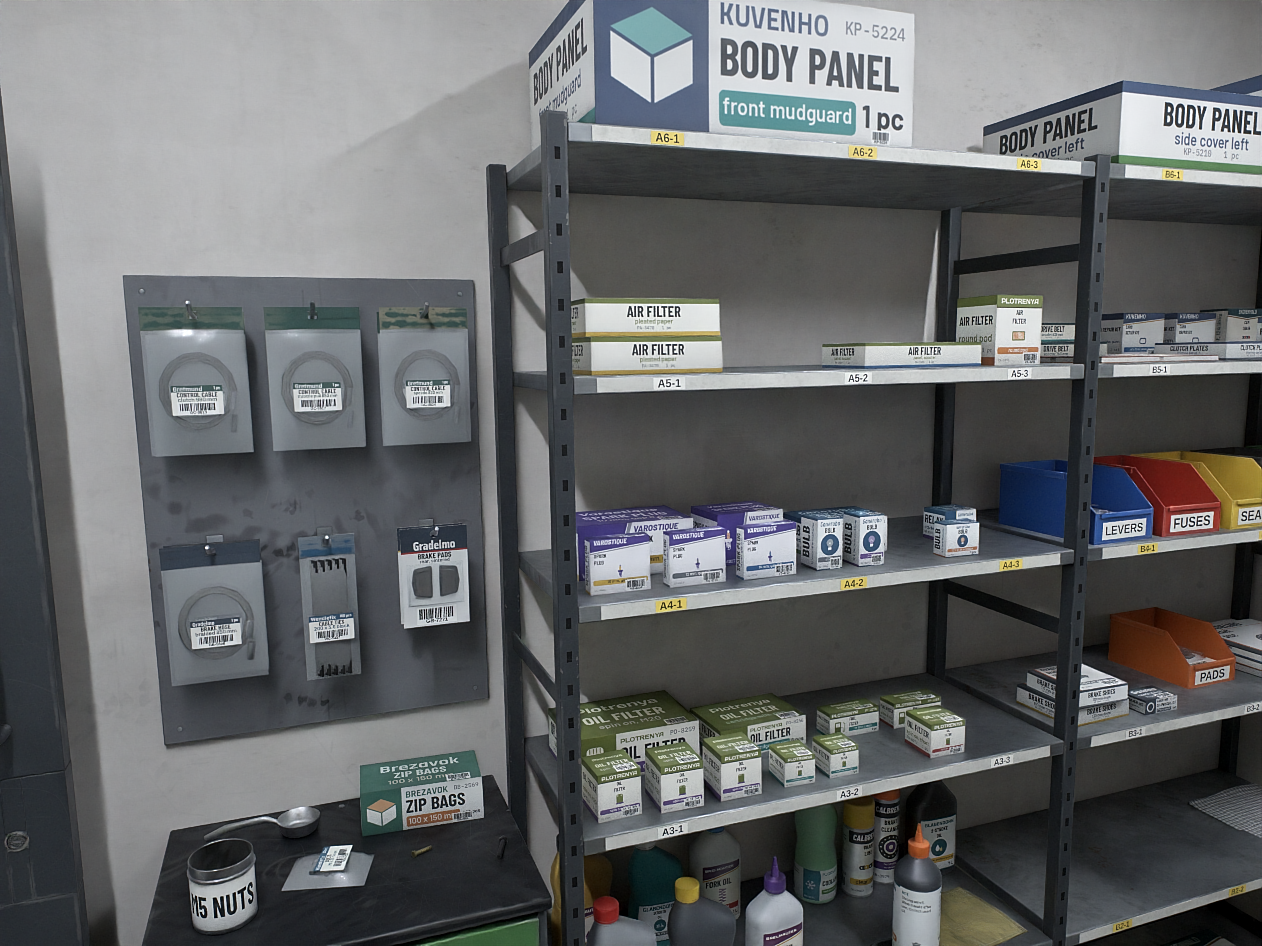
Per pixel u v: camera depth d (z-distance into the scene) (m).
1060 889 1.719
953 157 1.433
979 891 1.890
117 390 1.421
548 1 1.575
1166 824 2.142
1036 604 2.138
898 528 1.839
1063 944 1.741
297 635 1.549
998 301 1.545
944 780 2.107
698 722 1.593
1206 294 2.203
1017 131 1.779
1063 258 1.628
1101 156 1.534
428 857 1.431
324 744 1.601
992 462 2.040
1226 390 2.267
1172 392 2.204
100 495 1.431
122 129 1.380
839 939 1.743
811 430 1.866
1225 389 2.266
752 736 1.633
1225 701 1.850
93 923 1.506
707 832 1.780
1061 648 1.670
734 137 1.300
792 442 1.854
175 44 1.390
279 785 1.583
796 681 1.930
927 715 1.647
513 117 1.579
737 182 1.540
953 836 1.942
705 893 1.764
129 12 1.364
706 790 1.507
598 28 1.228
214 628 1.405
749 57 1.308
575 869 1.358
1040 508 1.770
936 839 1.925
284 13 1.436
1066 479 1.708
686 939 1.505
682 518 1.497
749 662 1.884
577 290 1.658
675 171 1.437
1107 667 2.053
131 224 1.399
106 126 1.372
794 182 1.547
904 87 1.401
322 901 1.320
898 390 1.928
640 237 1.687
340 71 1.475
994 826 2.144
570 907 1.363
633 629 1.782
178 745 1.518
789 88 1.335
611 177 1.480
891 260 1.882
